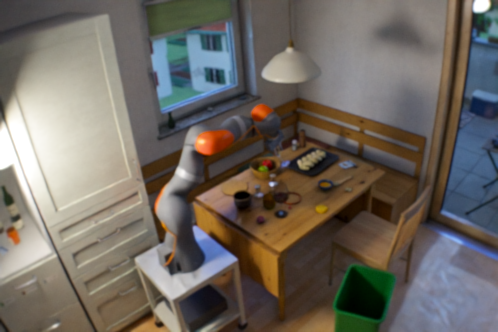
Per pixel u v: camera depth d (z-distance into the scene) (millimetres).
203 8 2926
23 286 1876
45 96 1718
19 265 1921
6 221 2275
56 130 1812
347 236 2653
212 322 2391
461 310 2501
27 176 1775
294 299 2776
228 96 3450
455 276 2784
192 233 2128
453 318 2455
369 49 3068
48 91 1720
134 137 2790
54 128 1802
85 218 2082
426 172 3126
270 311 2698
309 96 3771
